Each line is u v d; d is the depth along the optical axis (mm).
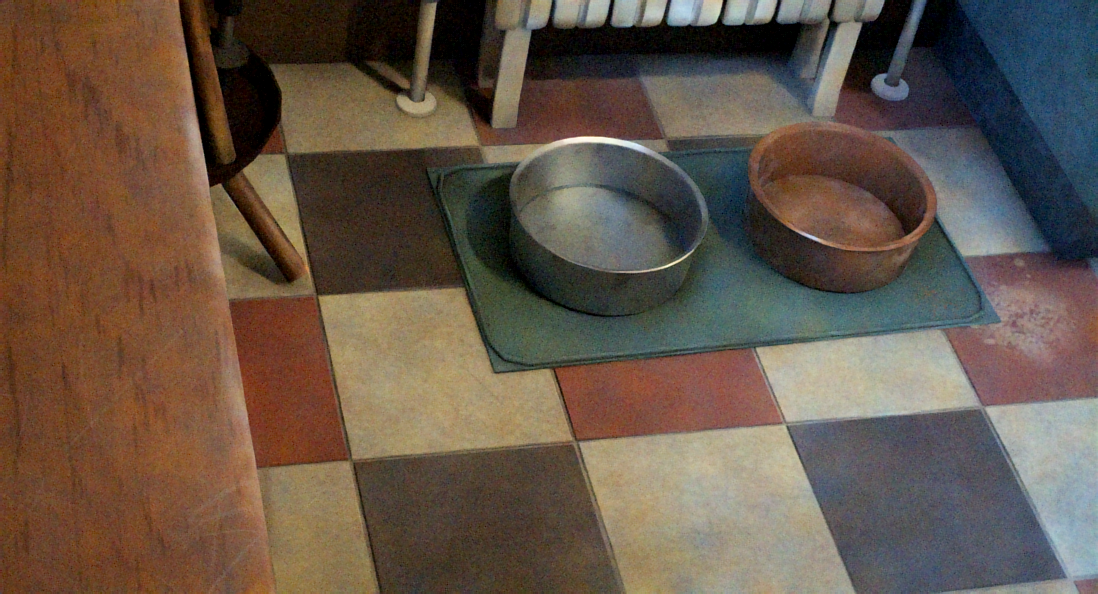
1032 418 1772
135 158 414
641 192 1880
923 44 2180
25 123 416
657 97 2032
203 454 358
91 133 417
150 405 364
